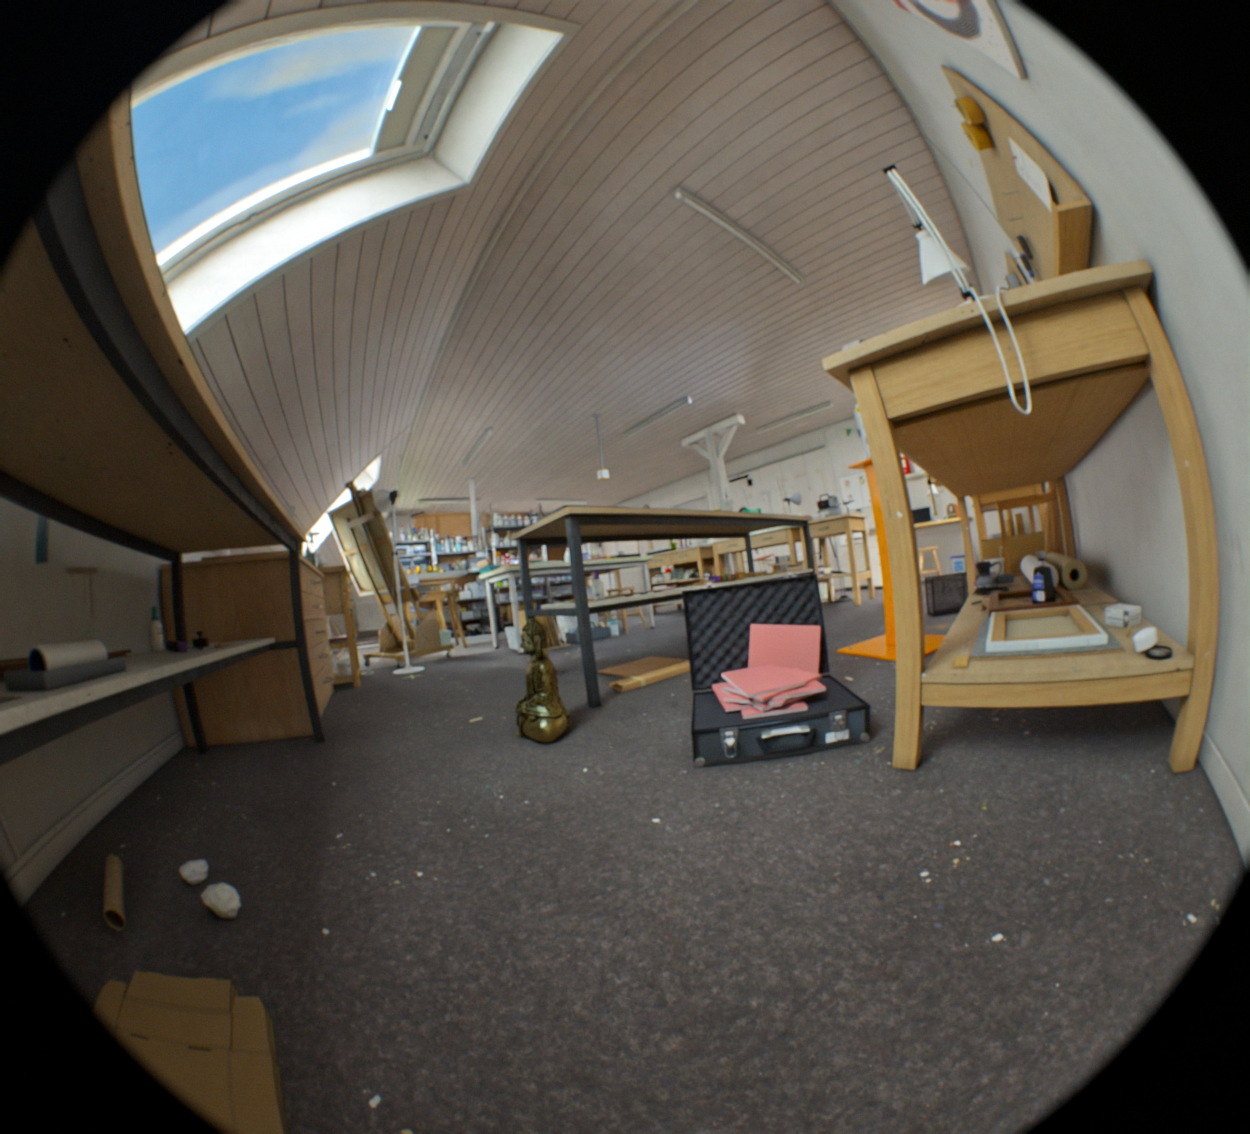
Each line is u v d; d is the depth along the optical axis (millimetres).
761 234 1774
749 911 395
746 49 536
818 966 264
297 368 1198
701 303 2531
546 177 1292
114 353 104
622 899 462
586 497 8735
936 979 169
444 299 1921
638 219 1670
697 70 686
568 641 3584
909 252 1671
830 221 1571
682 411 4622
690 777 851
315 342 1175
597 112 926
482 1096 116
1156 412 242
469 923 399
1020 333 383
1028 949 124
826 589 4452
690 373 3666
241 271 558
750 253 1961
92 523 337
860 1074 97
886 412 653
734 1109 100
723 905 419
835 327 2778
